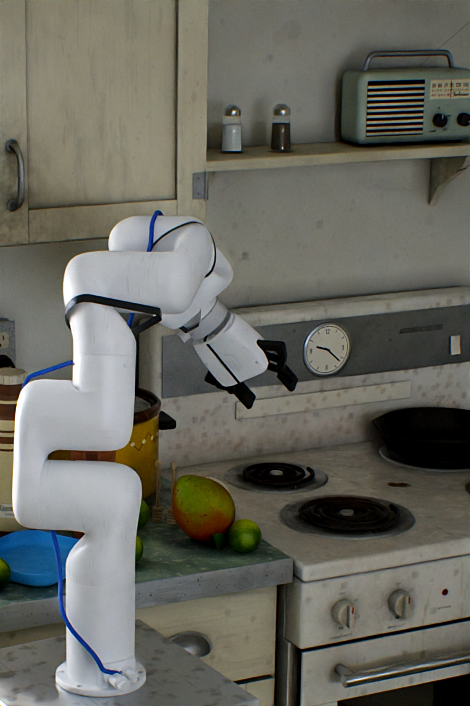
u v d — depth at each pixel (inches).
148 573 114.83
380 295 143.61
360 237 142.95
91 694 97.38
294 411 140.45
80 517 95.35
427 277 146.69
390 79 135.23
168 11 117.56
